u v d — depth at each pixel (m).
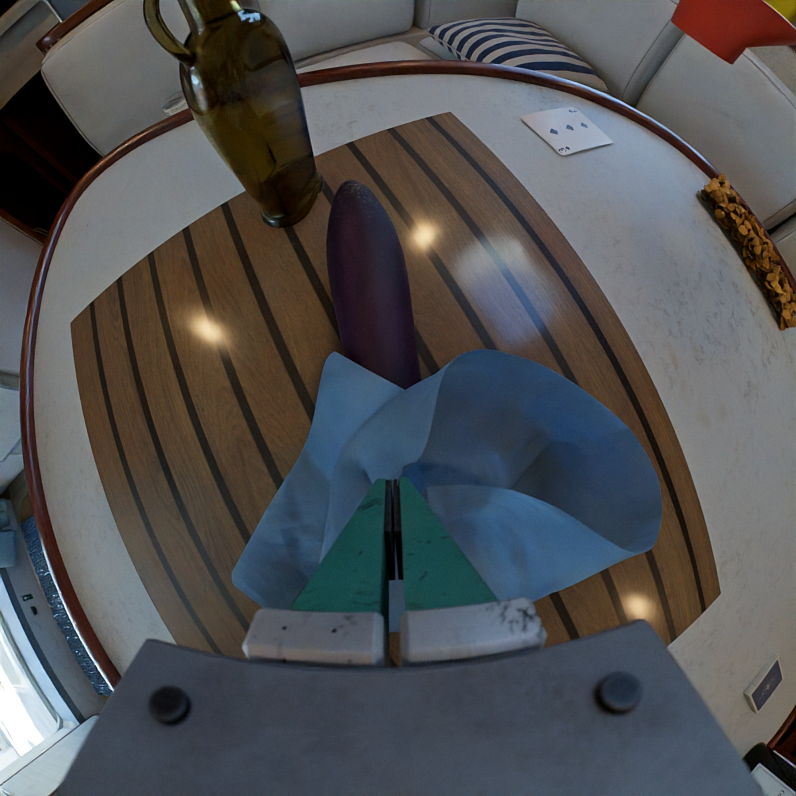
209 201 0.234
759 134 0.288
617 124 0.246
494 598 0.059
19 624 0.605
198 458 0.205
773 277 0.196
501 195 0.228
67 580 0.187
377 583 0.066
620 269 0.220
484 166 0.233
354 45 0.636
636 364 0.209
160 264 0.226
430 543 0.079
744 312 0.215
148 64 0.371
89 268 0.231
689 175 0.238
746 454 0.197
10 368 0.490
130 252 0.230
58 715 0.529
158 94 0.458
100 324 0.221
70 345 0.220
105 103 0.392
